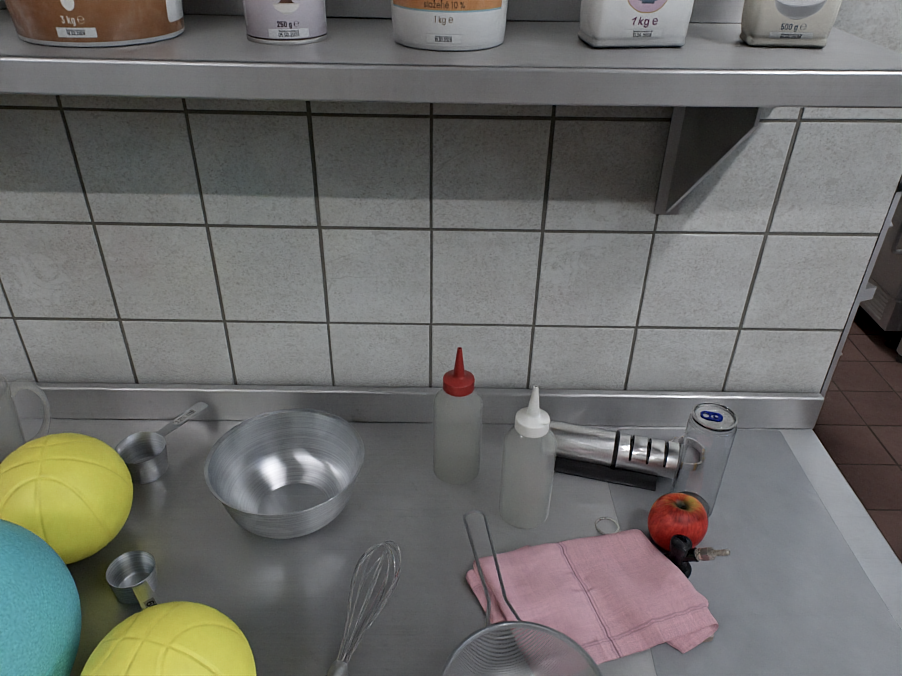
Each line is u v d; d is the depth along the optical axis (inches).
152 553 35.56
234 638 26.37
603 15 26.56
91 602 33.18
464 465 41.14
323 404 43.46
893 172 36.29
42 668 25.01
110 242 38.53
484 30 26.50
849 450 95.18
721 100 25.14
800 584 34.54
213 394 43.07
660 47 27.72
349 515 37.81
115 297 40.35
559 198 37.06
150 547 35.88
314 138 35.44
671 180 36.36
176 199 37.18
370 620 31.29
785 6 26.81
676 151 35.56
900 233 105.99
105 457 33.94
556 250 38.65
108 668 24.28
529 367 42.87
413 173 36.36
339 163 36.10
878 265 114.08
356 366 42.80
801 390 43.63
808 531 37.37
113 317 41.02
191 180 36.62
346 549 35.91
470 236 38.23
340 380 43.36
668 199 36.81
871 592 34.22
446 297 40.24
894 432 98.44
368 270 39.34
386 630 32.12
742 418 43.91
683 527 34.57
